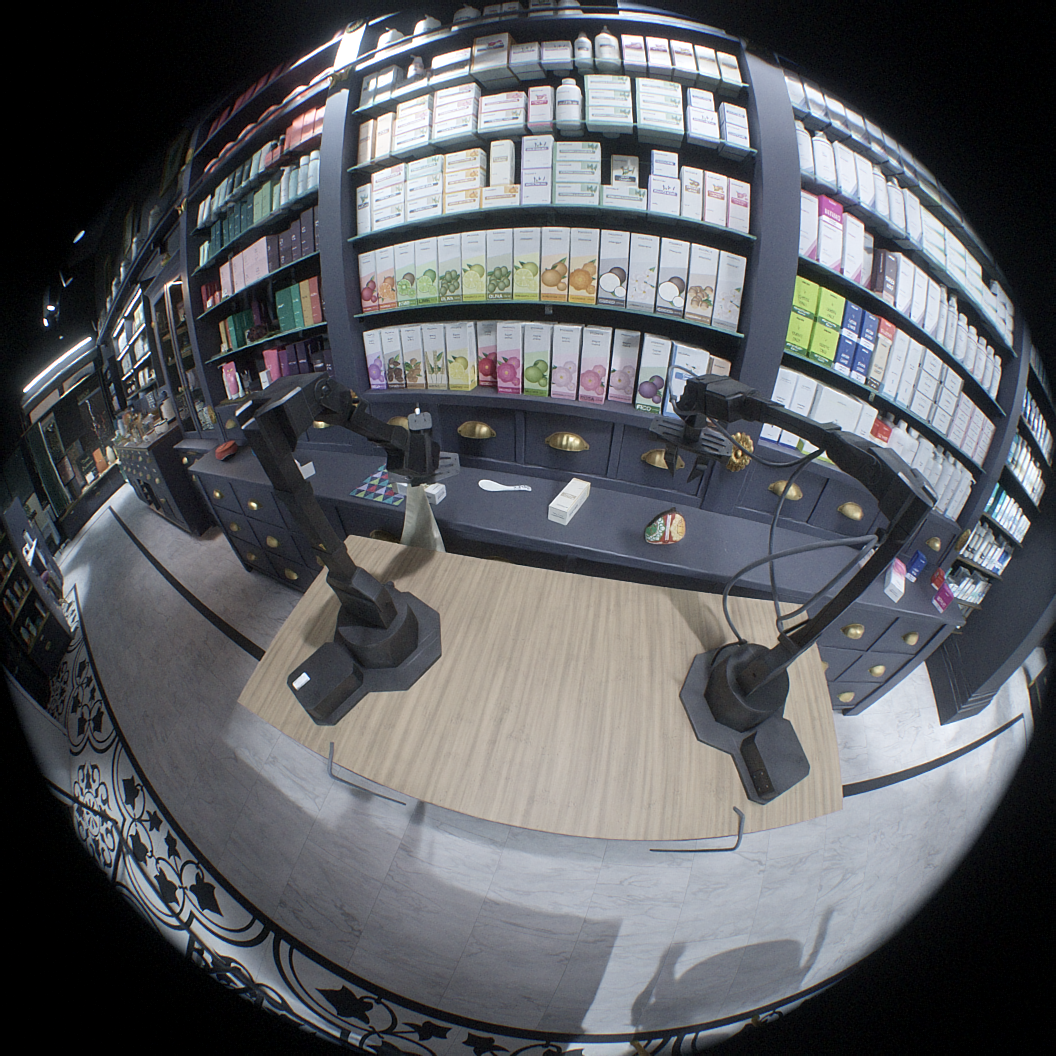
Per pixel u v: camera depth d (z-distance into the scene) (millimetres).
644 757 414
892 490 173
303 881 559
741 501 831
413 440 495
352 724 437
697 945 413
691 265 538
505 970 415
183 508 1690
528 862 763
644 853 761
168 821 460
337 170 439
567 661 544
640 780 387
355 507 903
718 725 431
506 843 817
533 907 628
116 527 1981
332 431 1080
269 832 670
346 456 1099
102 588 1316
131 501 2399
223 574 1637
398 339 833
